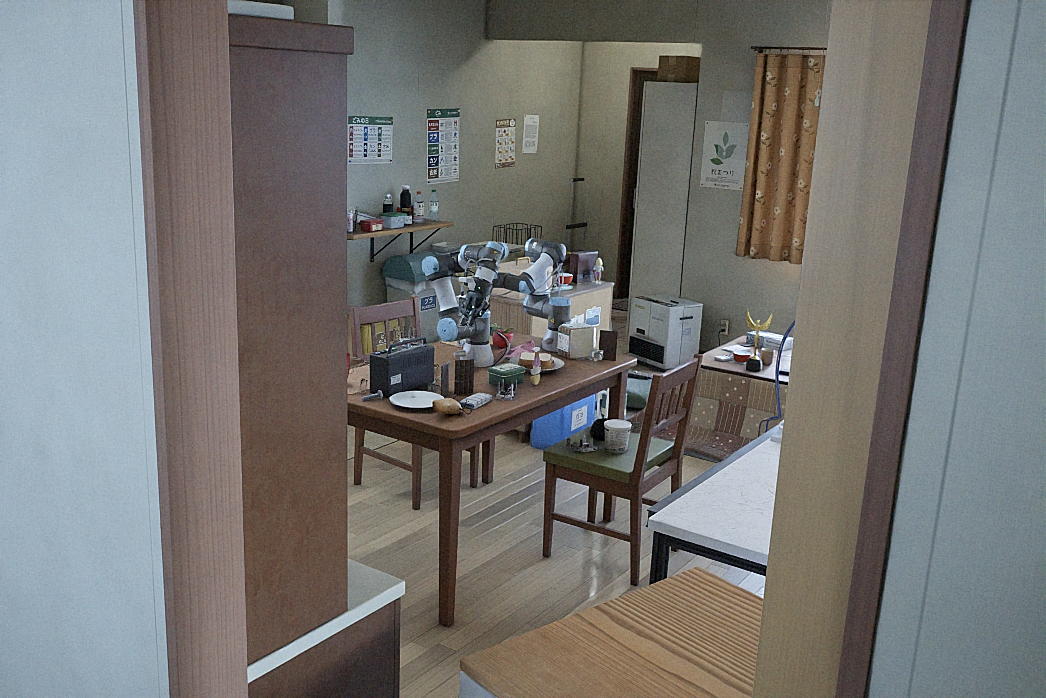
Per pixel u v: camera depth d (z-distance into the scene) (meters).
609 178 8.543
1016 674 0.712
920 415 0.716
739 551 2.193
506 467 4.749
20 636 1.541
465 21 7.138
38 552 1.461
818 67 5.957
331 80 1.475
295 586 1.607
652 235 6.913
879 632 0.763
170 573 1.274
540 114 8.115
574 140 8.605
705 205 6.634
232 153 1.353
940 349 0.699
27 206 1.308
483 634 3.296
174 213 1.176
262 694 1.589
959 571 0.721
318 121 1.469
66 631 1.458
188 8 1.142
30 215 1.308
